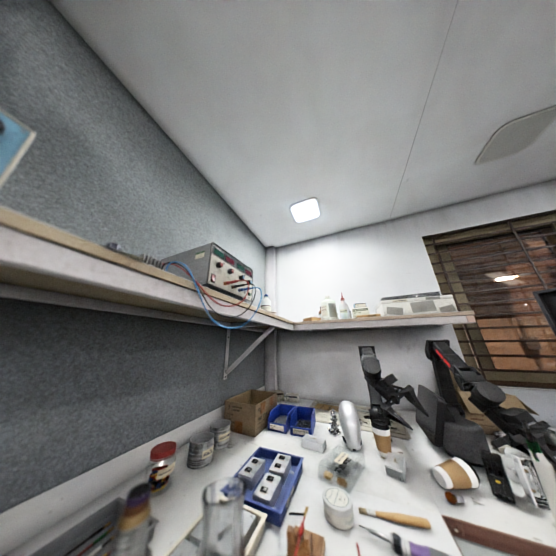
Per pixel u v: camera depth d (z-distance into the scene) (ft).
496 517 1.388
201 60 2.155
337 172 3.576
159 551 1.178
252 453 2.233
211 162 3.359
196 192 3.378
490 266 3.804
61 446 1.458
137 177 2.358
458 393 2.893
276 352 5.109
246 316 2.208
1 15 1.479
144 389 2.085
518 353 3.360
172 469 1.745
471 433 2.020
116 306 1.875
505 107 2.610
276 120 2.738
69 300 1.560
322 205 4.423
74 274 0.830
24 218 0.706
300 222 5.000
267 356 5.047
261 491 1.511
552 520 1.361
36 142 1.563
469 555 1.323
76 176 1.782
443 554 1.060
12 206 1.397
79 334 1.646
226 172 3.557
